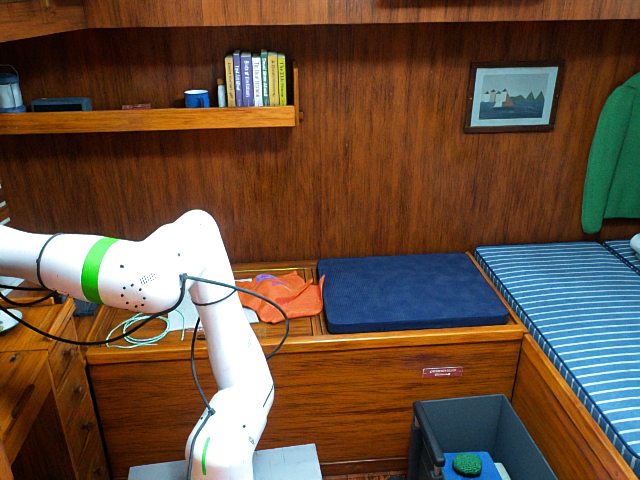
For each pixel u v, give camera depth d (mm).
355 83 1952
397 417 1859
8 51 1817
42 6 1338
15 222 2067
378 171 2098
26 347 1367
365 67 1931
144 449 1828
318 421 1838
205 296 1169
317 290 1994
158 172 2030
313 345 1699
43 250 1002
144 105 1849
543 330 1712
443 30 1900
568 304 1824
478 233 2246
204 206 2101
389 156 2076
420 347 1743
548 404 1611
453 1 1581
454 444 1833
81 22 1508
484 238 2258
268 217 2141
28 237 1038
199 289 1163
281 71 1770
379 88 1966
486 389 1839
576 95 2035
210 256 1141
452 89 1989
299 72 1920
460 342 1740
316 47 1890
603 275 1998
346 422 1850
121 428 1783
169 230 1057
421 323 1760
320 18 1571
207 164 2032
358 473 1944
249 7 1544
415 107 2006
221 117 1777
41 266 998
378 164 2086
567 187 2191
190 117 1769
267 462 1365
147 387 1723
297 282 2024
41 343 1382
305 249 2213
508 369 1810
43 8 1342
